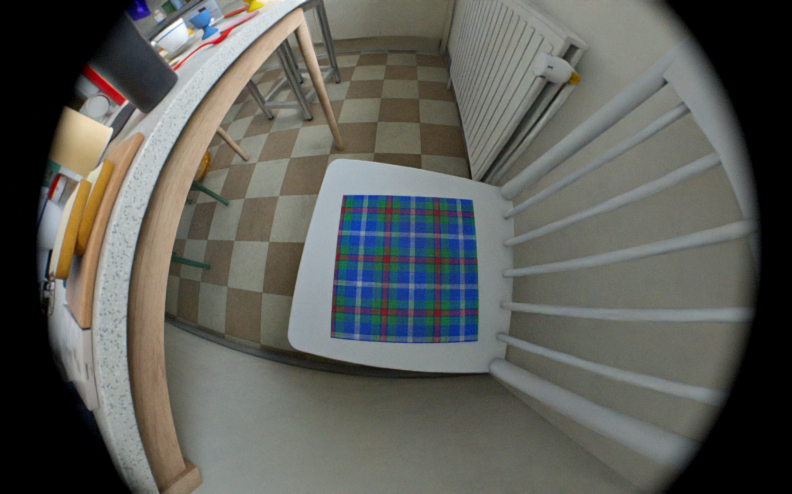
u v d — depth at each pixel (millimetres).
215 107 186
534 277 464
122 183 76
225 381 394
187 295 756
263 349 715
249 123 1044
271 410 340
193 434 164
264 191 901
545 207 422
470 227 374
